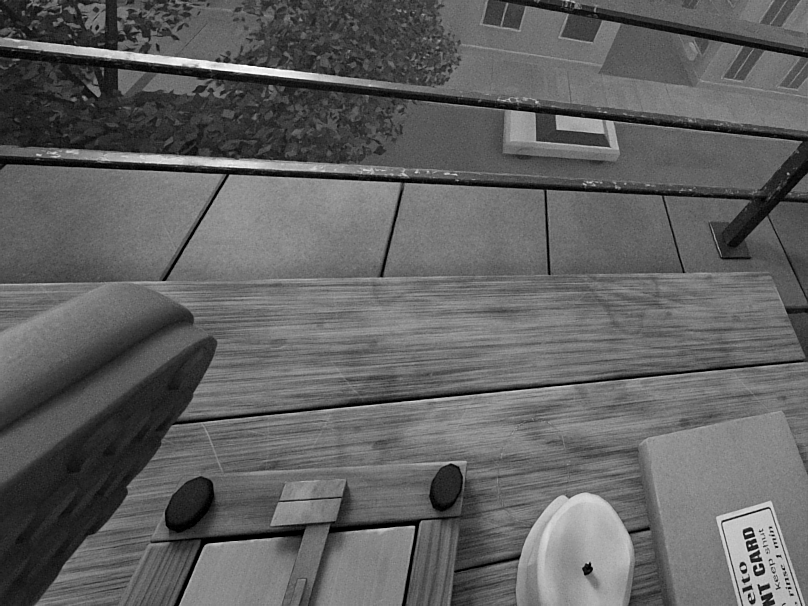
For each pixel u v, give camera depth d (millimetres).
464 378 421
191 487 295
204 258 574
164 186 623
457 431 390
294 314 416
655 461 390
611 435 424
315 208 665
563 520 321
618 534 325
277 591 284
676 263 792
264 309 412
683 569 345
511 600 328
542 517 359
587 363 464
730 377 500
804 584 361
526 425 409
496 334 457
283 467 342
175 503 289
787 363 536
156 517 306
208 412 351
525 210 775
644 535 378
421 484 339
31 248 528
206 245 585
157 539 283
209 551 287
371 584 298
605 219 814
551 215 784
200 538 290
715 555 357
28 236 535
